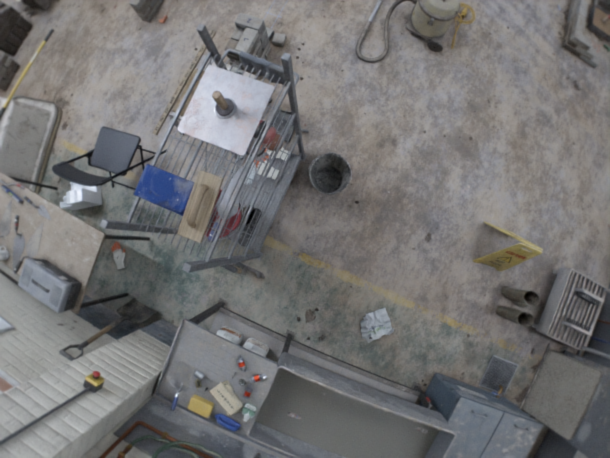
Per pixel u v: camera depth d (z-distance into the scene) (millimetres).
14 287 2214
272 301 2842
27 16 2980
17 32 2822
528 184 2889
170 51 2945
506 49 2950
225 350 1976
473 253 2861
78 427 1194
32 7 2985
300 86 2926
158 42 2951
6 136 2425
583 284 2580
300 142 2406
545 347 2820
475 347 2823
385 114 2915
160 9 2969
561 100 2929
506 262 2628
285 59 1278
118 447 1400
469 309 2839
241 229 1814
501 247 2863
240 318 2668
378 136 2906
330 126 2909
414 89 2926
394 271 2854
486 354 2820
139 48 2949
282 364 2013
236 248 2862
